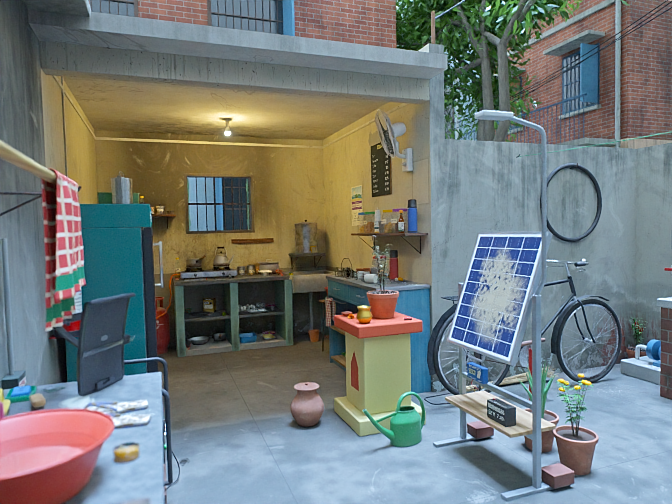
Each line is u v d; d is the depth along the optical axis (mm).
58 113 3340
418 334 3842
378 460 2757
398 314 3450
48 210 1604
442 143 3818
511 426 2452
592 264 4404
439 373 3494
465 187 3906
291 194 6078
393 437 2921
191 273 5290
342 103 4421
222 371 4597
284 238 6068
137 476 1179
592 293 4417
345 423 3296
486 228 3991
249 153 5878
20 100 2396
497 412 2497
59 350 3067
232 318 5347
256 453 2878
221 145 5761
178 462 2786
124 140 5386
